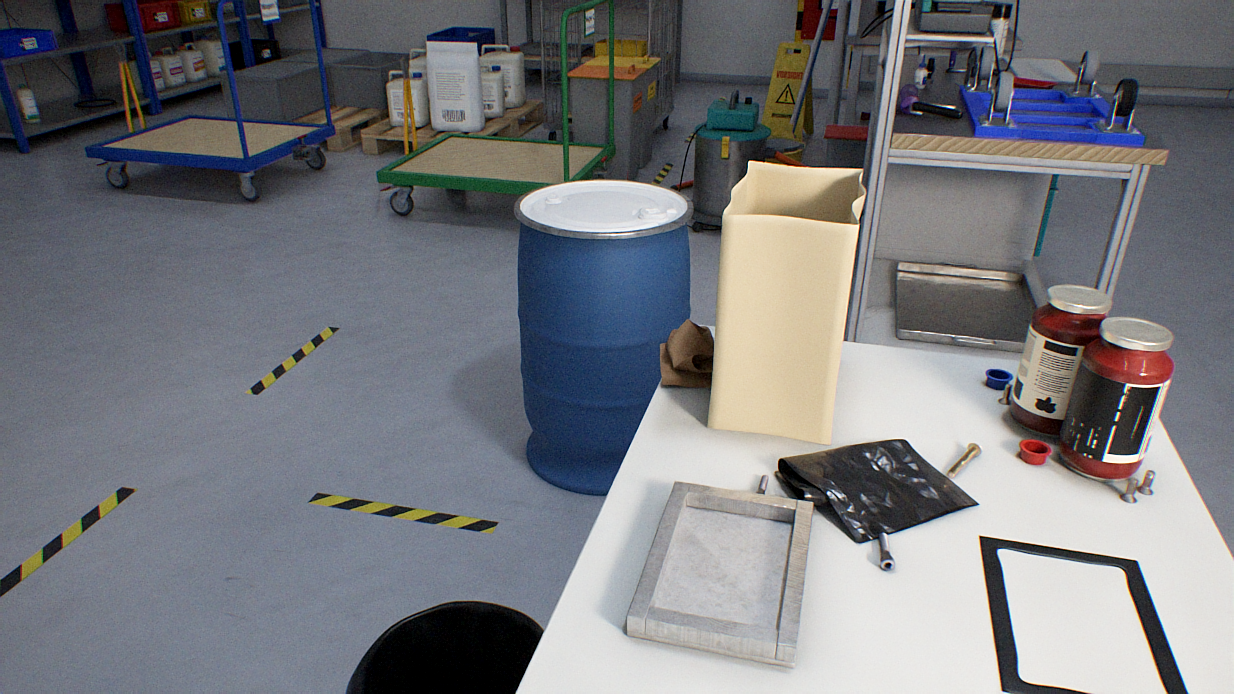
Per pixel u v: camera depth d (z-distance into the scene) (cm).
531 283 224.0
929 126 242.6
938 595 79.8
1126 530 88.1
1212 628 76.4
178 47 758.0
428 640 152.5
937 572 82.5
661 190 241.9
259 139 499.7
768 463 98.2
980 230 323.7
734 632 72.4
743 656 72.8
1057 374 98.8
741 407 103.0
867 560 83.9
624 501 91.9
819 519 89.4
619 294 216.2
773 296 96.6
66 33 643.6
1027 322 286.8
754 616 76.5
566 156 410.5
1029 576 82.1
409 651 151.9
